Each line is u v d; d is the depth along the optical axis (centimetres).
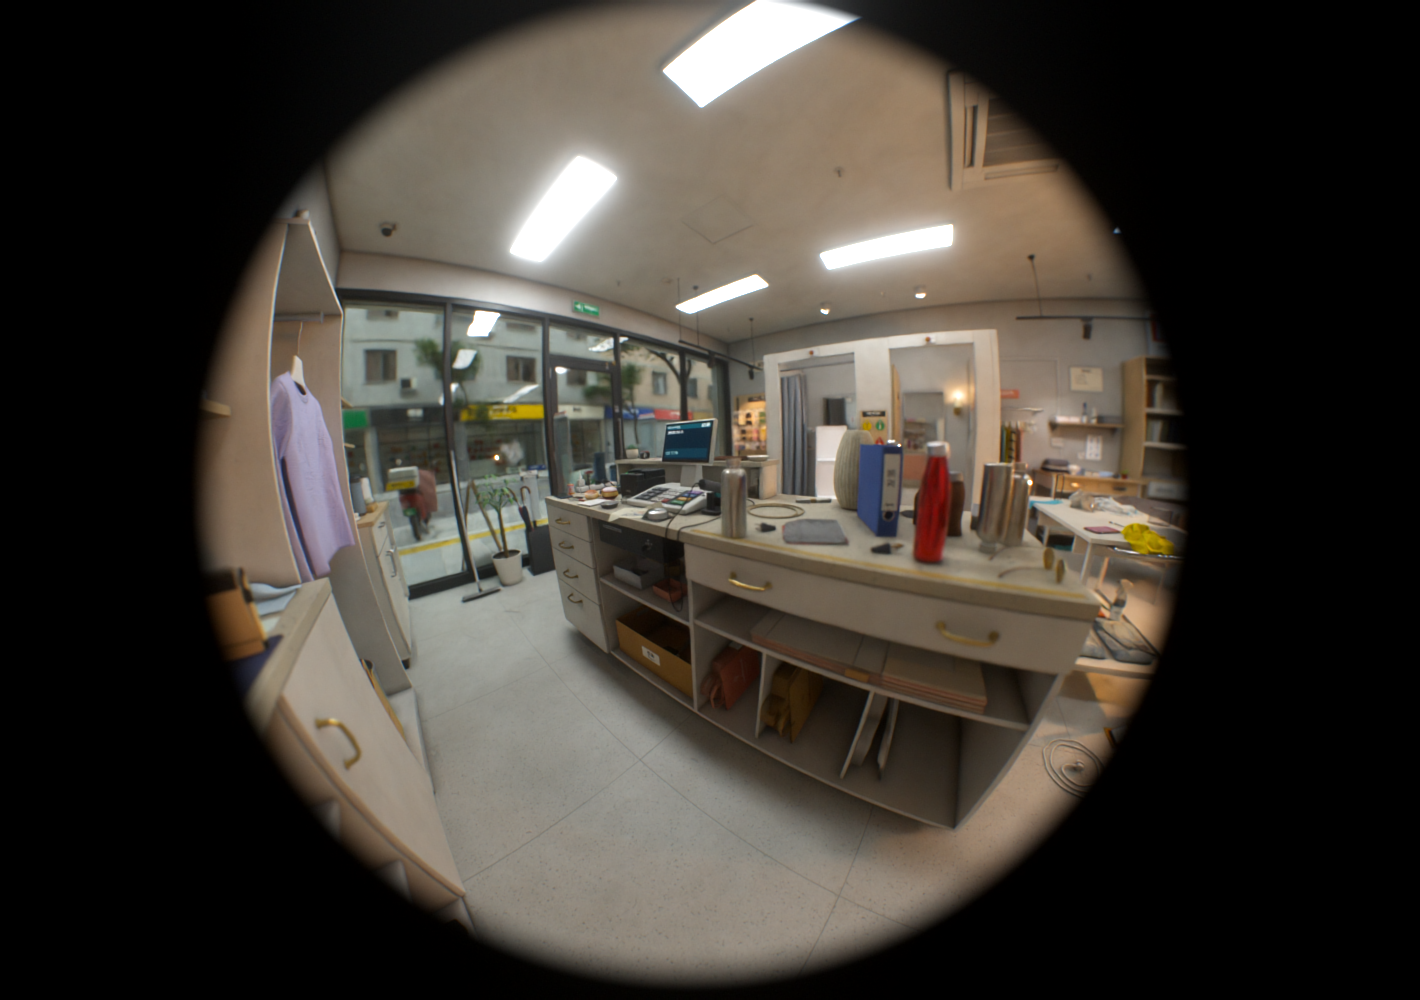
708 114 96.1
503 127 84.9
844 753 76.5
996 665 52.4
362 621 88.1
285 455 43.6
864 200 149.9
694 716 111.6
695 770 85.5
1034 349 222.7
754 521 96.8
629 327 351.2
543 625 180.0
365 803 23.5
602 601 138.1
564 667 141.4
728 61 64.1
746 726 94.8
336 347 74.3
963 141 76.7
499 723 99.3
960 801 45.9
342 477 83.1
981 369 193.8
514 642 159.0
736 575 79.1
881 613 54.5
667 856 54.8
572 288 281.3
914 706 88.2
